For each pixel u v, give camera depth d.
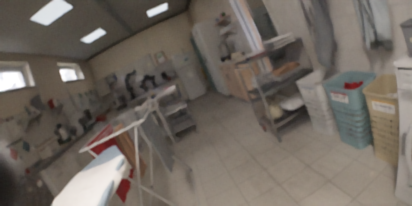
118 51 6.787
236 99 4.689
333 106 1.570
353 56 1.481
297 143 2.017
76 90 5.050
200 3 5.191
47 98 3.492
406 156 0.636
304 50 2.190
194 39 5.634
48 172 2.024
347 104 1.360
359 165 1.254
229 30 3.756
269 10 2.438
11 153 1.915
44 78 3.594
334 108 1.561
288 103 2.343
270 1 2.321
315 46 1.706
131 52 6.869
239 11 3.464
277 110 2.247
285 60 6.498
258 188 1.668
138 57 6.935
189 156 2.928
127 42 6.792
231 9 3.579
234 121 3.465
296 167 1.679
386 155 1.070
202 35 4.731
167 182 2.452
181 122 3.730
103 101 6.844
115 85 6.915
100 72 6.786
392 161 1.013
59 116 3.735
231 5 3.454
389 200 0.809
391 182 0.909
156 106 3.590
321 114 1.814
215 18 4.696
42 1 2.026
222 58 4.424
